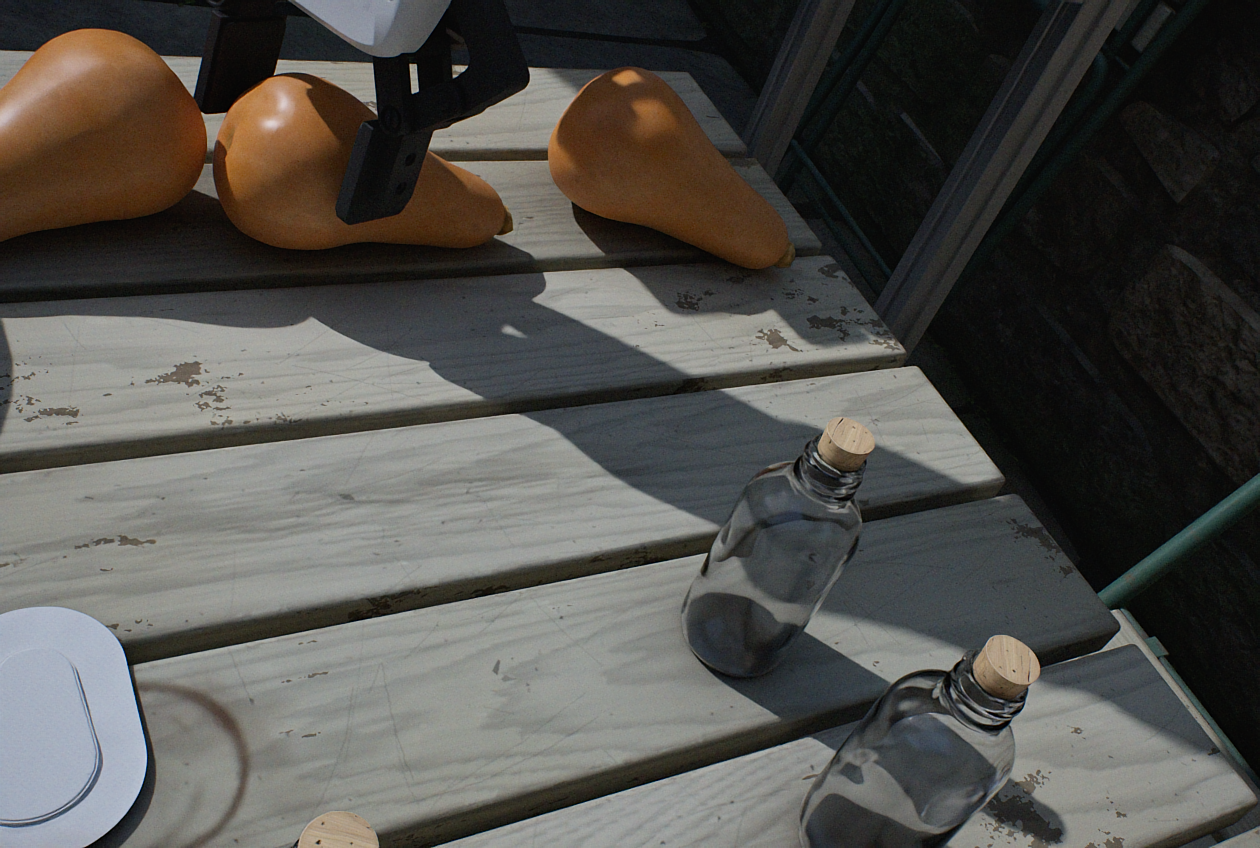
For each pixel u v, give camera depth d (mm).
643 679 431
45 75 461
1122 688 495
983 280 1838
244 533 423
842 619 476
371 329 508
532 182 610
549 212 598
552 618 437
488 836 376
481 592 446
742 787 413
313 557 425
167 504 422
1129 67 1482
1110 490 1660
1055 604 517
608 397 531
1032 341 1764
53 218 470
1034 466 1788
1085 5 1041
